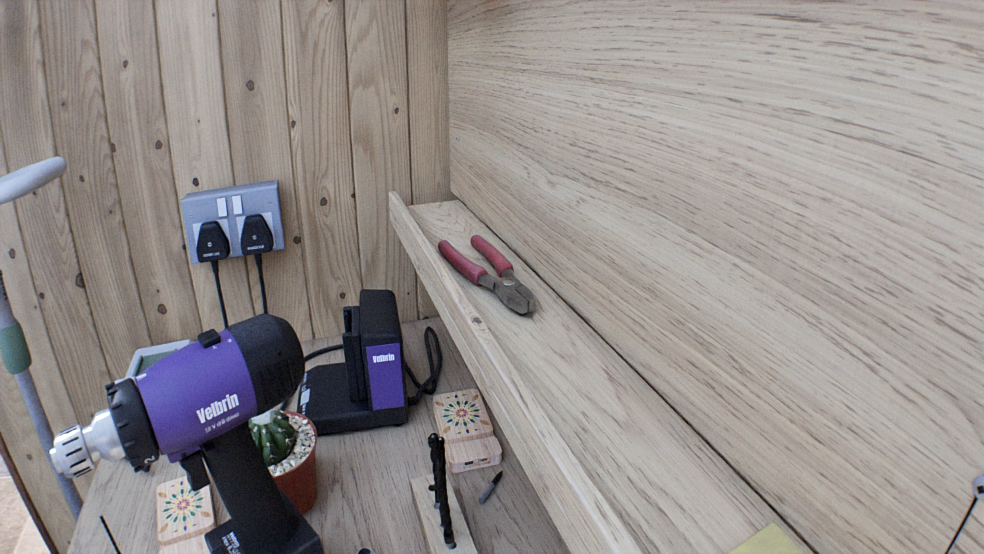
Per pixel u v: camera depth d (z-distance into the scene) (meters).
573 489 0.243
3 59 0.521
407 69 0.762
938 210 0.146
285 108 0.714
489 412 0.674
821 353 0.210
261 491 0.373
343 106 0.744
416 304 0.896
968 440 0.136
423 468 0.581
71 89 0.581
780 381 0.237
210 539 0.388
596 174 0.397
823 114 0.194
